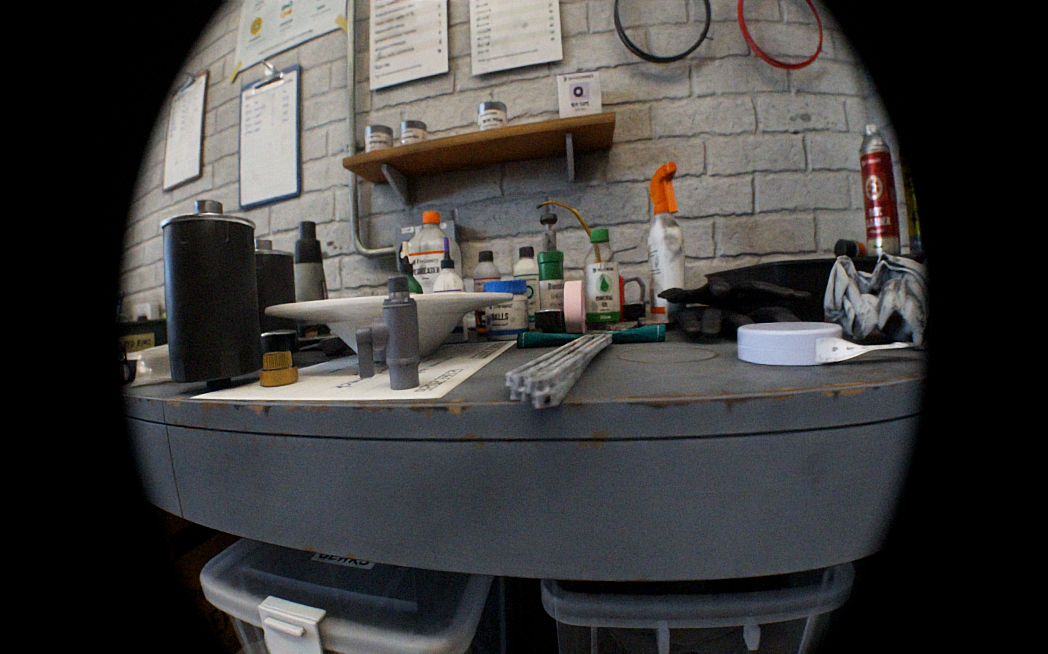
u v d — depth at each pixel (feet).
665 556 0.590
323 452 0.695
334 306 0.890
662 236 1.891
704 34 2.243
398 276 0.763
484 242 2.700
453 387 0.759
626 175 2.493
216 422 0.742
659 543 0.590
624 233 2.518
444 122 2.700
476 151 2.411
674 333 1.485
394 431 0.660
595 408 0.594
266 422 0.713
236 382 0.984
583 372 0.823
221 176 3.122
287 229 3.001
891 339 0.871
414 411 0.650
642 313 1.962
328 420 0.684
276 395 0.777
